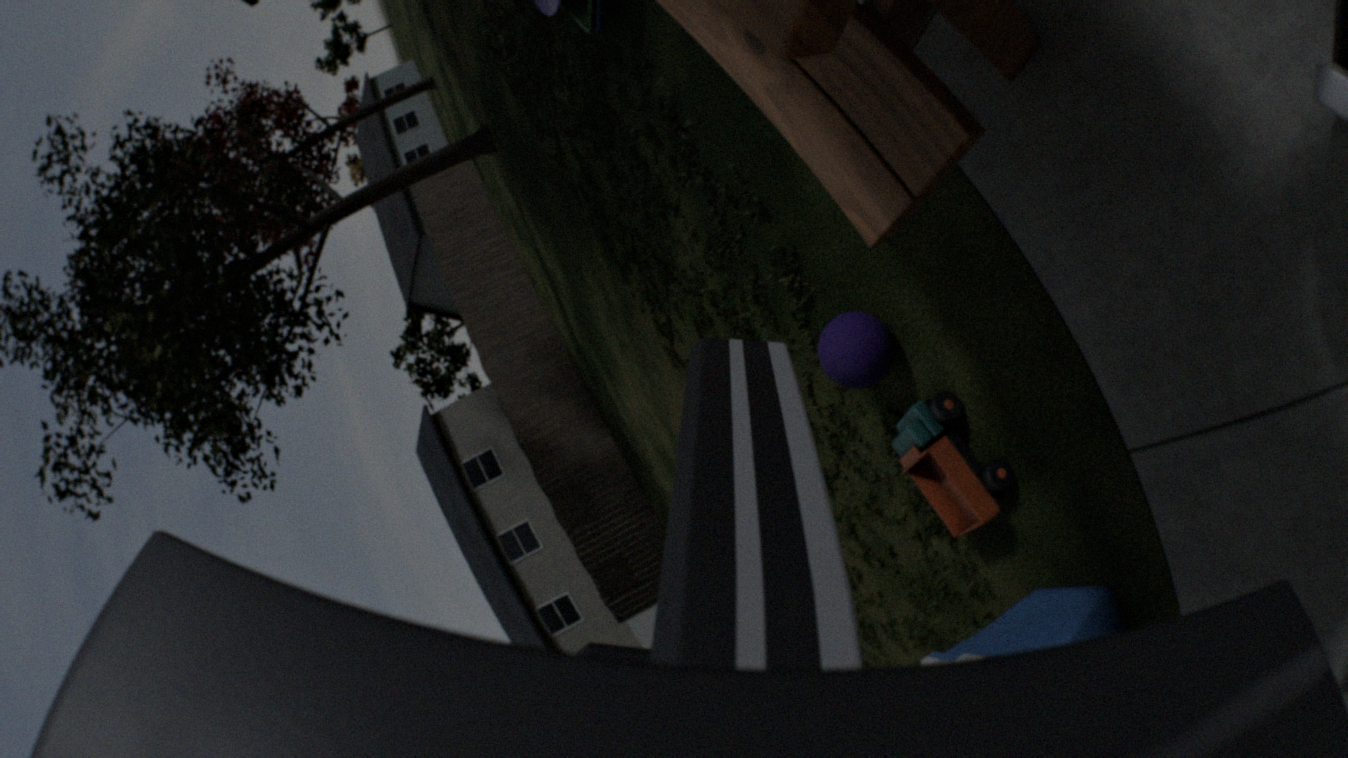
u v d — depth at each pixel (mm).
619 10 1696
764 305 1935
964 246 966
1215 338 504
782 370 70
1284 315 365
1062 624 875
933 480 1267
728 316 2284
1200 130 391
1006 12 444
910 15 456
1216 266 461
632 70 1898
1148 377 662
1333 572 302
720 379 67
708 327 2573
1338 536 297
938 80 434
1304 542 373
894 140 507
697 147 1795
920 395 1346
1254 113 292
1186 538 651
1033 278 835
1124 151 533
